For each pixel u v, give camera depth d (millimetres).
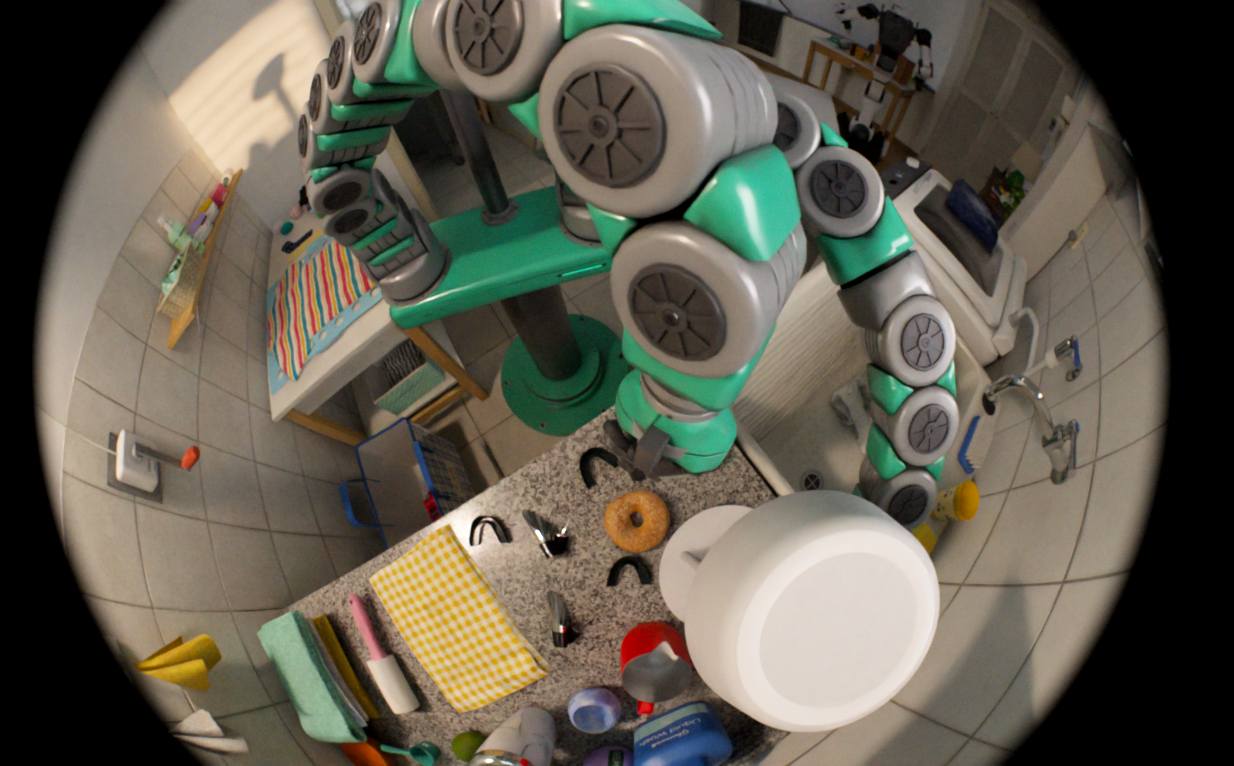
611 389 1437
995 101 955
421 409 1510
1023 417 358
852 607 123
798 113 216
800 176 235
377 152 331
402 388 1205
